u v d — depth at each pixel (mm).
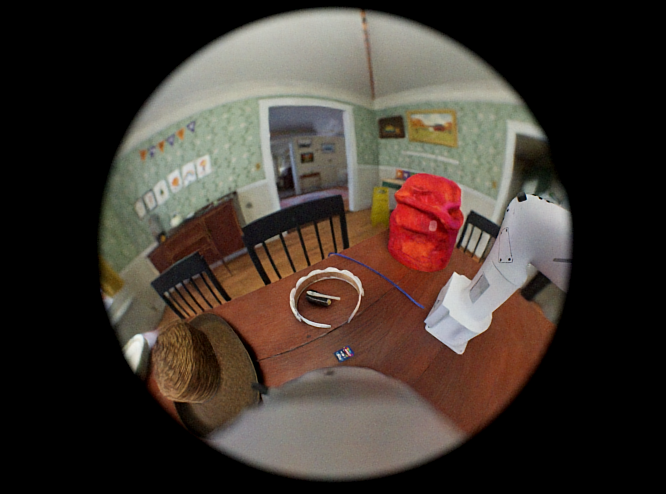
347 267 352
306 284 298
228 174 1109
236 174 1187
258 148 1174
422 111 878
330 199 459
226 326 187
